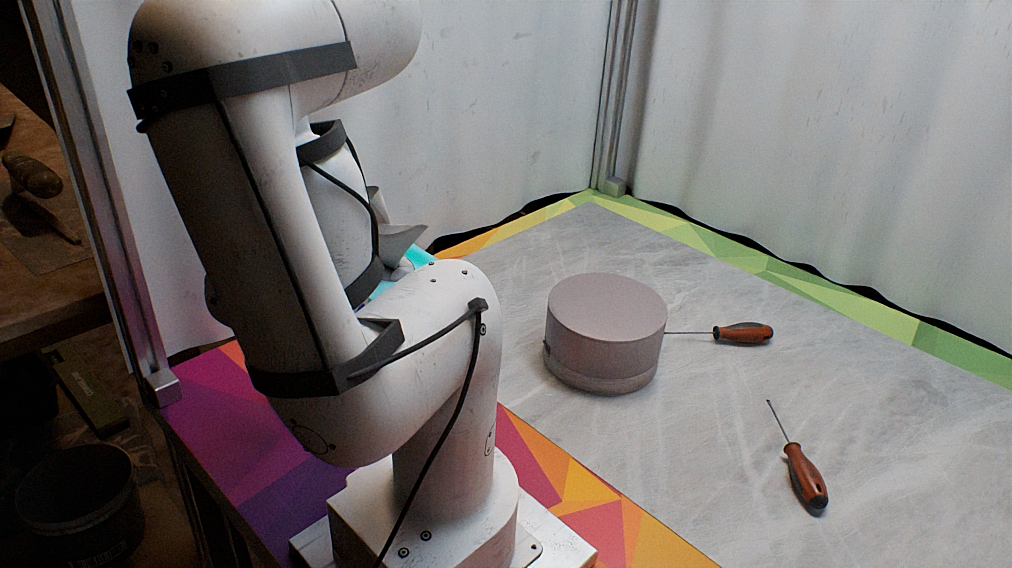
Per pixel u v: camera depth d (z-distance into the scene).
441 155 1.038
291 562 0.612
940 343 0.931
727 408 0.803
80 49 0.597
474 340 0.445
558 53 1.117
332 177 0.470
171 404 0.768
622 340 0.770
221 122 0.312
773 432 0.774
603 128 1.224
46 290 0.756
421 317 0.426
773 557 0.638
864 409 0.812
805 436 0.771
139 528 1.191
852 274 1.035
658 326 0.795
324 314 0.348
